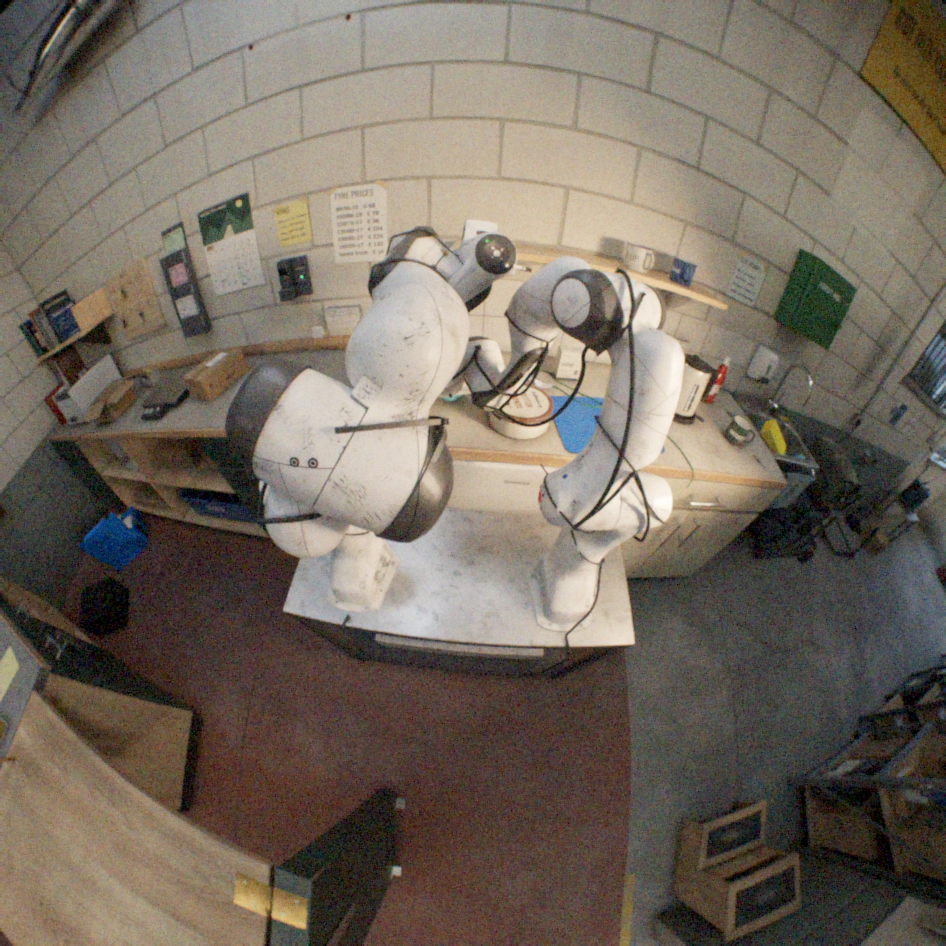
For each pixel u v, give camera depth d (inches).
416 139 24.46
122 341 40.78
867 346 31.31
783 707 39.94
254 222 30.53
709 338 42.43
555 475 20.90
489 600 30.18
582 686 49.28
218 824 23.14
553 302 15.61
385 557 29.56
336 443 8.85
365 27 10.15
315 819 29.87
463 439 35.66
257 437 8.11
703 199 25.67
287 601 28.28
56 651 14.88
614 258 36.15
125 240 23.97
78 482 49.33
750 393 48.90
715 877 14.87
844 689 37.22
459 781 38.22
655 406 15.39
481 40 12.76
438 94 19.19
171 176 19.15
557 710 46.59
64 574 41.13
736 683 46.32
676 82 13.08
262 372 8.06
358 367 9.33
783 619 54.21
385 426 9.40
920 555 60.65
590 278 13.50
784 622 53.65
